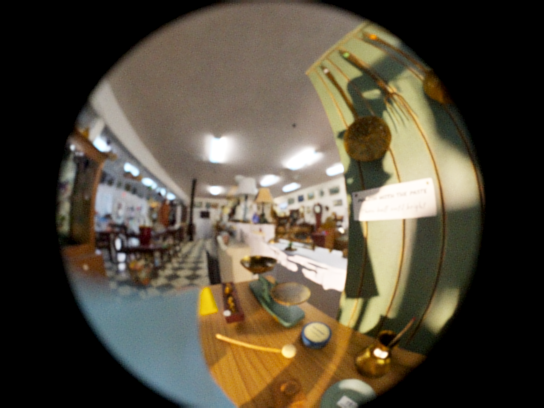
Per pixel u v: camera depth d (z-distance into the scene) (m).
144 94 0.627
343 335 0.159
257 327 0.232
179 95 1.030
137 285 0.704
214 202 10.436
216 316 0.256
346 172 0.257
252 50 0.585
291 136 2.566
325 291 0.436
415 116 0.070
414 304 0.070
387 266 0.153
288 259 0.712
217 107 1.559
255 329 0.224
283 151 3.277
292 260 0.676
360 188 0.225
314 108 1.626
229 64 0.759
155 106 0.996
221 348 0.142
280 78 1.069
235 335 0.194
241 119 1.972
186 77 0.755
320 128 2.167
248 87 1.227
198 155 3.152
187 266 2.105
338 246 2.571
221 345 0.151
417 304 0.064
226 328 0.214
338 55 0.152
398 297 0.109
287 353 0.129
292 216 8.390
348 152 0.223
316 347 0.140
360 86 0.156
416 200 0.110
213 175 4.941
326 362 0.096
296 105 1.612
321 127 2.129
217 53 0.538
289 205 9.025
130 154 1.462
